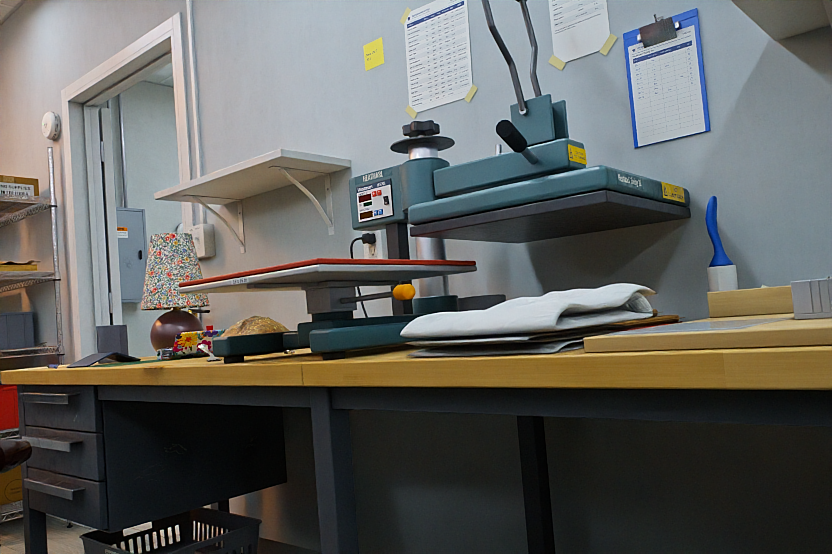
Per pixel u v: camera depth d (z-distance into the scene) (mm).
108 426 1678
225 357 1306
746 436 1344
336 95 2101
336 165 2026
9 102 3864
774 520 1313
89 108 3396
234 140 2453
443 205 1288
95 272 3341
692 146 1405
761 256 1322
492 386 861
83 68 3243
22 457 868
